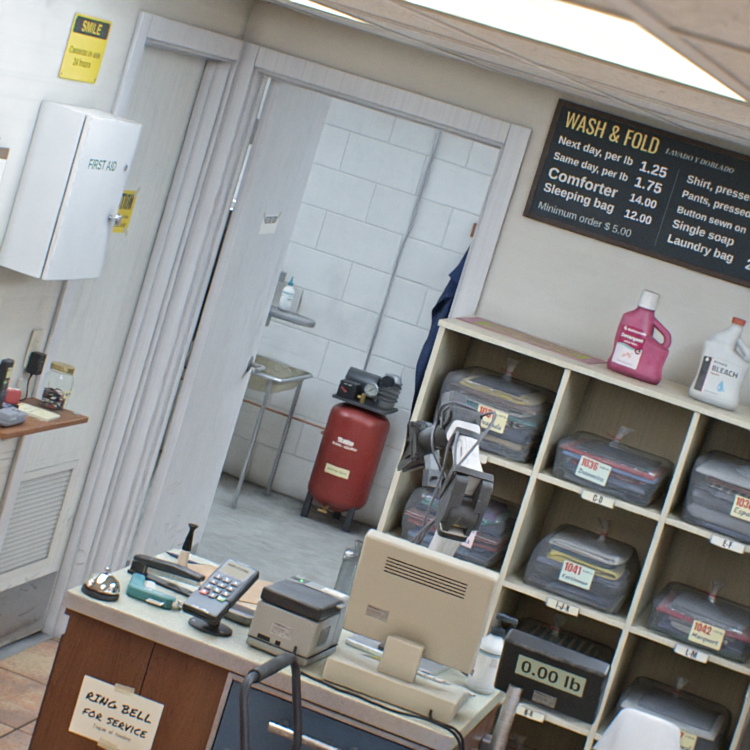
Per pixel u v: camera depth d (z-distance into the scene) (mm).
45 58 5552
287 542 9518
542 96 6656
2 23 5256
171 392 7098
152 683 4527
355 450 9986
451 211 10188
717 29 1610
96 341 6769
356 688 4418
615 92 4661
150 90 6515
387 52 6781
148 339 7007
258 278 7618
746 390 6543
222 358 7468
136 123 5885
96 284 6612
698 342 6573
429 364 6341
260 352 10491
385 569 4423
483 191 10140
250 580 4570
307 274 10401
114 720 4554
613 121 6589
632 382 6213
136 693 4539
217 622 4481
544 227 6680
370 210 10295
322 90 6846
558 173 6645
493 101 6699
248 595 4899
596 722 6272
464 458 4652
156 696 4527
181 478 7447
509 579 6351
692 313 6572
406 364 10294
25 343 6034
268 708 4458
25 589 6887
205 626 4543
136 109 6458
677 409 6595
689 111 4152
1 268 5716
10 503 6272
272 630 4489
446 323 6311
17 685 6576
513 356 6724
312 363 10422
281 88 7041
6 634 6858
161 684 4522
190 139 6913
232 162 6955
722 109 3364
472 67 6710
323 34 6834
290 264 10421
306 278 10403
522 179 6689
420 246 10239
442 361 6439
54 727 4595
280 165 7385
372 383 9974
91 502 7097
